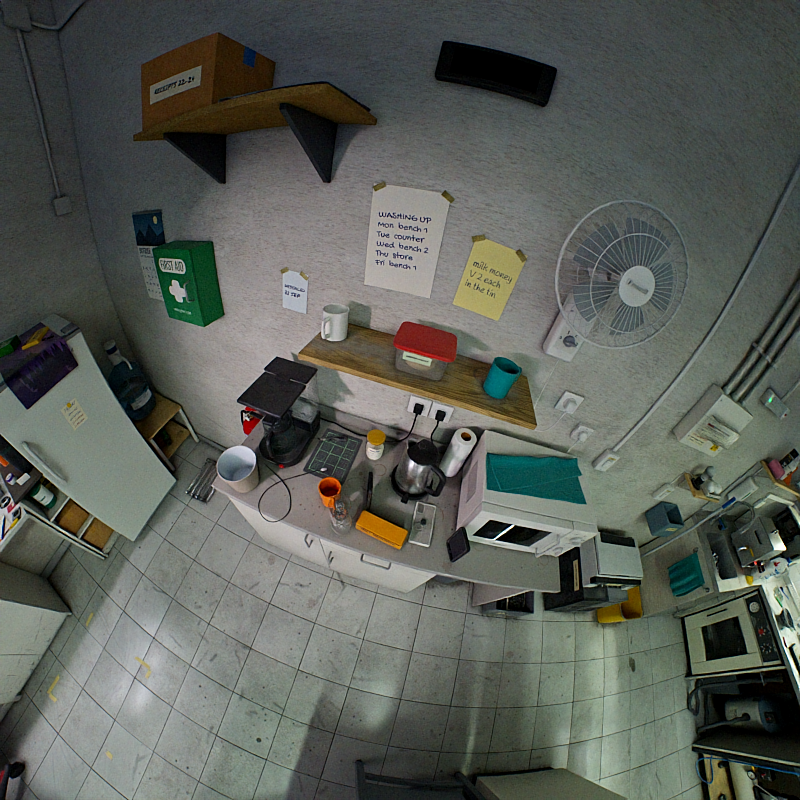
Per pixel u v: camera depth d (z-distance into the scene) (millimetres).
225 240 733
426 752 687
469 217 582
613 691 889
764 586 636
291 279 795
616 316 490
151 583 974
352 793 454
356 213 629
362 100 420
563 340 676
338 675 974
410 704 907
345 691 912
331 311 762
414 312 793
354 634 1171
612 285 457
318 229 674
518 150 445
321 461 1012
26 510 432
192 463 1668
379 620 1260
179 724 467
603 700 854
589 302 503
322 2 216
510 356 813
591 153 394
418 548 838
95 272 856
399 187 563
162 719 443
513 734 763
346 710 829
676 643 1063
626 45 176
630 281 398
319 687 899
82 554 830
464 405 679
